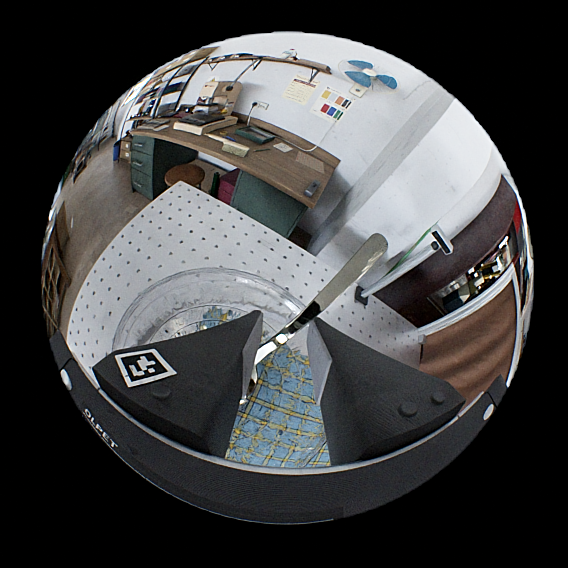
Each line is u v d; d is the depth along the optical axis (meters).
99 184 1.226
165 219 0.535
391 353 0.655
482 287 0.873
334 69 0.616
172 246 0.509
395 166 0.706
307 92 0.906
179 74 0.448
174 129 0.894
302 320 0.082
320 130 1.164
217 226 0.605
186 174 1.086
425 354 0.714
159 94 0.644
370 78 0.515
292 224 1.167
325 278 0.686
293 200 1.035
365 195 0.955
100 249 1.073
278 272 0.618
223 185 1.395
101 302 0.339
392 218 0.890
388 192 0.796
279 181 0.948
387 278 0.592
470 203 0.753
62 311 0.527
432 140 0.467
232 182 1.384
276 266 0.626
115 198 1.316
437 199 0.682
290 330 0.083
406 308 1.300
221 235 0.596
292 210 1.089
